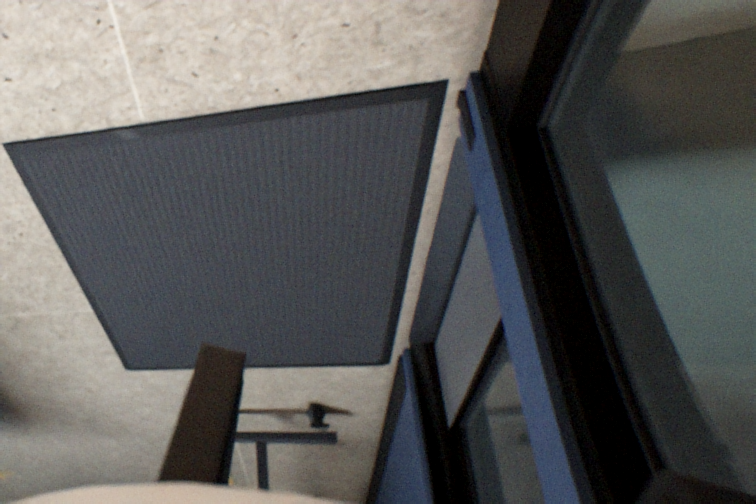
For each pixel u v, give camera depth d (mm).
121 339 2224
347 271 1748
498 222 1090
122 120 1381
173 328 2122
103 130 1405
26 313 2158
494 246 1119
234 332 2101
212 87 1284
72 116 1385
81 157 1474
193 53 1221
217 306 1972
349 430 2728
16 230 1761
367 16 1125
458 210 1508
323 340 2081
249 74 1250
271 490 3582
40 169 1523
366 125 1315
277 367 2285
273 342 2128
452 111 1278
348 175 1442
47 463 3603
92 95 1331
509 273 1054
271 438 2515
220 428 53
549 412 931
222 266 1788
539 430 973
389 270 1727
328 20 1138
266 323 2028
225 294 1911
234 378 57
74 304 2074
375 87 1248
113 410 2827
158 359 2330
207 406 55
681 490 50
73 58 1258
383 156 1382
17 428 3156
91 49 1236
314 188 1488
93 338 2264
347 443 2857
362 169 1420
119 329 2164
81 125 1405
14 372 2585
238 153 1417
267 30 1166
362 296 1846
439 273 1722
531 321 975
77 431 3106
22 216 1704
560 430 903
